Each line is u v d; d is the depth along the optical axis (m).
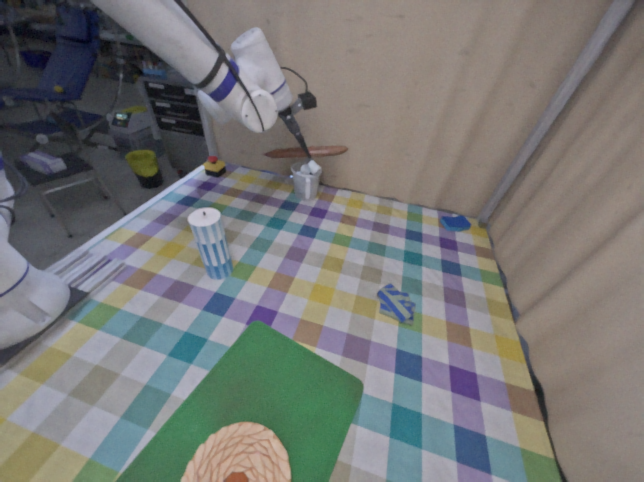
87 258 0.766
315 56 0.886
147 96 2.188
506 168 0.943
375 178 1.107
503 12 0.698
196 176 1.166
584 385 0.496
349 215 1.038
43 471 0.431
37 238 1.959
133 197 2.437
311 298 0.729
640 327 0.431
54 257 1.839
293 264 0.819
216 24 0.912
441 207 1.124
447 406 0.552
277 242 0.888
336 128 1.019
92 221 2.147
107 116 2.794
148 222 0.911
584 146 0.644
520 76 0.775
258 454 0.448
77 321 0.626
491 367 0.623
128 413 0.499
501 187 0.951
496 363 0.631
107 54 7.309
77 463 0.441
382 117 0.951
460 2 0.712
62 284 0.622
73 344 0.585
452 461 0.484
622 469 0.398
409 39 0.784
